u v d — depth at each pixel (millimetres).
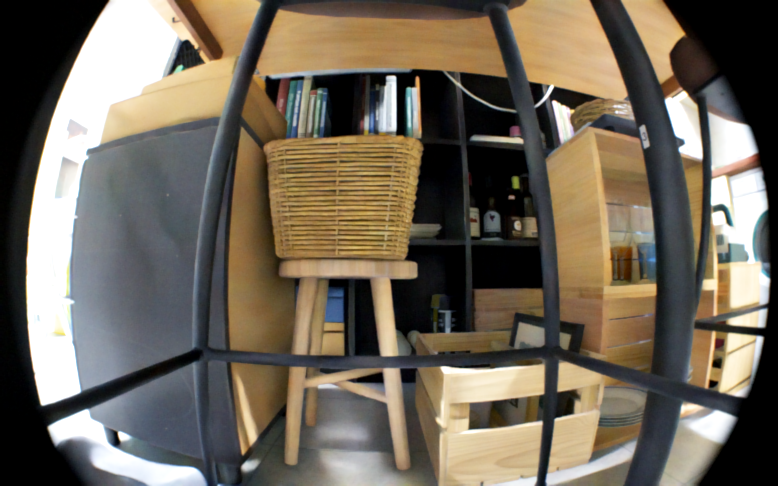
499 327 1097
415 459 552
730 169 1036
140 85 1501
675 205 298
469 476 439
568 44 765
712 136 1524
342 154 478
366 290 1426
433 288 1432
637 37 312
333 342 1142
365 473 499
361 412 807
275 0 301
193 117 444
